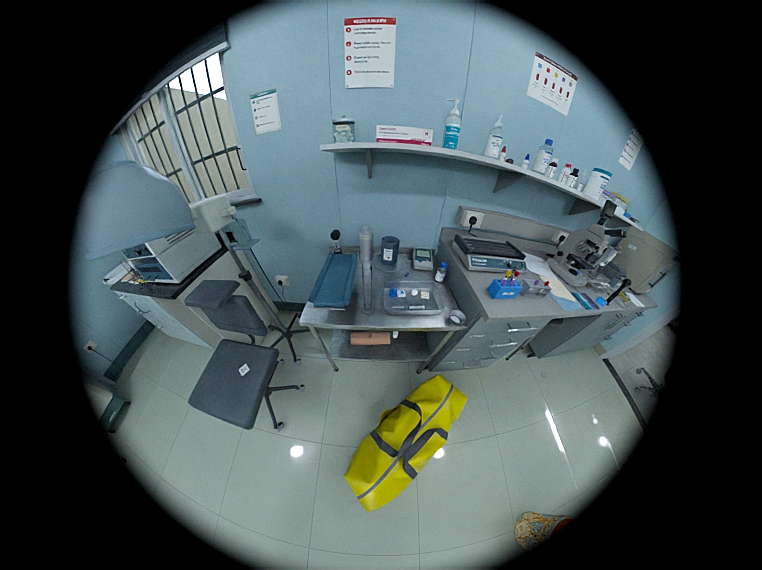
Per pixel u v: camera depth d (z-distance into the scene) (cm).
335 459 68.5
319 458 68.0
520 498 41.4
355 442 76.4
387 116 51.5
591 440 49.6
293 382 102.3
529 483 46.1
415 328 58.6
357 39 29.0
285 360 114.6
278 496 48.9
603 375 81.6
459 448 70.7
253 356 69.5
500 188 64.0
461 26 21.8
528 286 51.1
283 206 81.2
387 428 65.7
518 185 65.1
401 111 49.7
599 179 39.5
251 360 67.7
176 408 69.3
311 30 25.1
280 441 72.2
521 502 39.6
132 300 61.9
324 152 62.5
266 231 92.1
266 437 72.5
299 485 55.4
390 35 27.7
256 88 38.7
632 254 55.2
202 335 92.4
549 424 68.8
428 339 109.5
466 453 67.9
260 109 45.5
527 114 40.7
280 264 111.7
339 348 97.1
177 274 54.7
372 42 29.9
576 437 55.7
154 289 53.5
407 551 31.6
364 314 62.8
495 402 89.0
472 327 58.3
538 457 55.7
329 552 30.6
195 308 64.6
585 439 52.0
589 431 54.6
